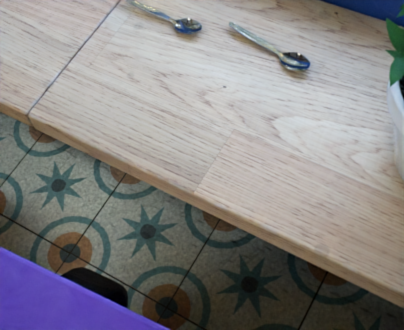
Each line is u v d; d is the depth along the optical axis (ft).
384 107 2.216
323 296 3.480
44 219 3.960
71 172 4.119
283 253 3.640
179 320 3.513
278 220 2.042
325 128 2.202
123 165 2.272
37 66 2.527
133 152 2.252
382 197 2.038
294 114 2.249
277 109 2.269
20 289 2.141
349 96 2.259
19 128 4.363
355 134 2.173
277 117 2.251
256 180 2.129
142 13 2.606
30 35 2.623
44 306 2.098
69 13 2.661
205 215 3.831
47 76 2.492
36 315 2.085
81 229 3.890
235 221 2.116
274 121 2.244
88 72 2.476
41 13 2.682
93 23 2.612
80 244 3.838
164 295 3.600
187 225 3.812
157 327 2.014
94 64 2.494
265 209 2.069
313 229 2.010
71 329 2.045
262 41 2.421
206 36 2.495
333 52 2.372
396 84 1.788
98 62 2.496
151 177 2.217
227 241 3.724
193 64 2.429
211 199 2.114
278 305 3.485
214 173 2.164
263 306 3.493
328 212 2.034
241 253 3.674
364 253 1.947
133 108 2.355
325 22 2.454
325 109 2.243
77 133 2.328
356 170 2.100
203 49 2.462
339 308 3.434
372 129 2.175
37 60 2.544
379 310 3.401
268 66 2.377
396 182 2.059
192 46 2.477
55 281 2.140
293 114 2.249
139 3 2.610
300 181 2.106
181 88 2.375
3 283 2.161
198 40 2.490
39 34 2.619
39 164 4.184
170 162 2.210
